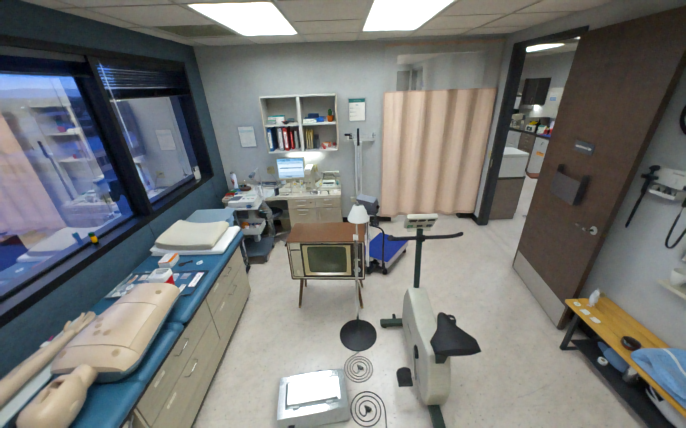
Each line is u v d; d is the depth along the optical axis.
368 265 3.122
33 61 1.580
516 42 3.104
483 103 3.634
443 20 2.375
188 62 3.153
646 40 1.636
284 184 3.964
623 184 1.770
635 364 1.624
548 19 2.498
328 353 2.258
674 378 1.449
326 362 2.185
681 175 1.588
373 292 2.902
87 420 1.134
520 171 3.968
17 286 1.539
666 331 1.746
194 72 3.274
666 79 1.516
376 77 3.463
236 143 3.795
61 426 1.051
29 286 1.562
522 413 1.803
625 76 1.772
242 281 2.667
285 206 4.249
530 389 1.940
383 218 4.383
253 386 2.029
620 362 1.916
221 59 3.334
